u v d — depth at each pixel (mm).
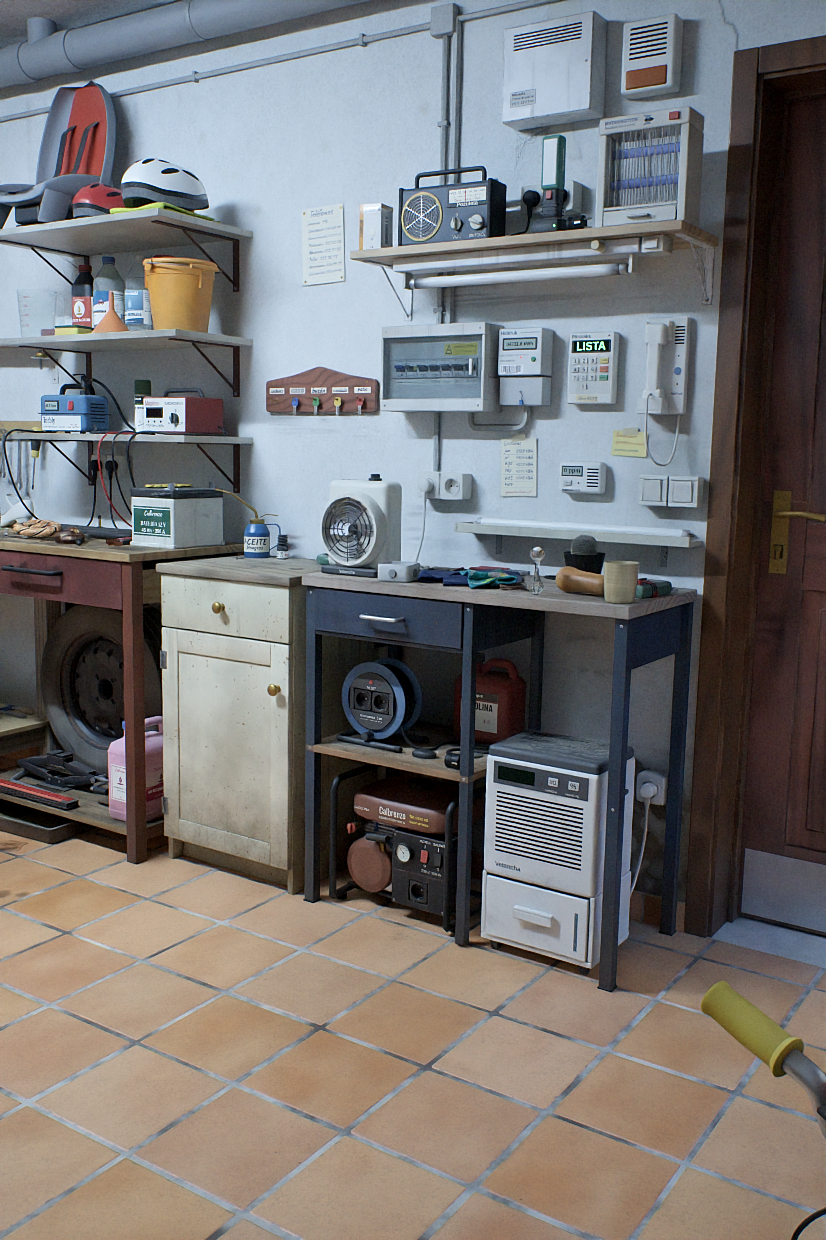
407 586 2682
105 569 3148
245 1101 2067
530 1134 1986
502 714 2898
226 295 3442
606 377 2761
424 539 3144
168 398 3331
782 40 2487
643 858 2882
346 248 3182
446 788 2973
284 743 2950
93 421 3603
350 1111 2044
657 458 2748
